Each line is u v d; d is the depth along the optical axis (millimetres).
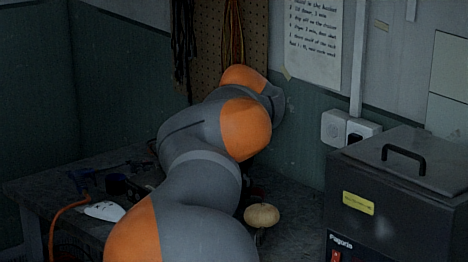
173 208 1359
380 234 1810
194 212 1353
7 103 2796
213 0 2372
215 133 1664
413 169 1770
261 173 2459
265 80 2084
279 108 2038
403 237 1772
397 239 1785
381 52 2093
